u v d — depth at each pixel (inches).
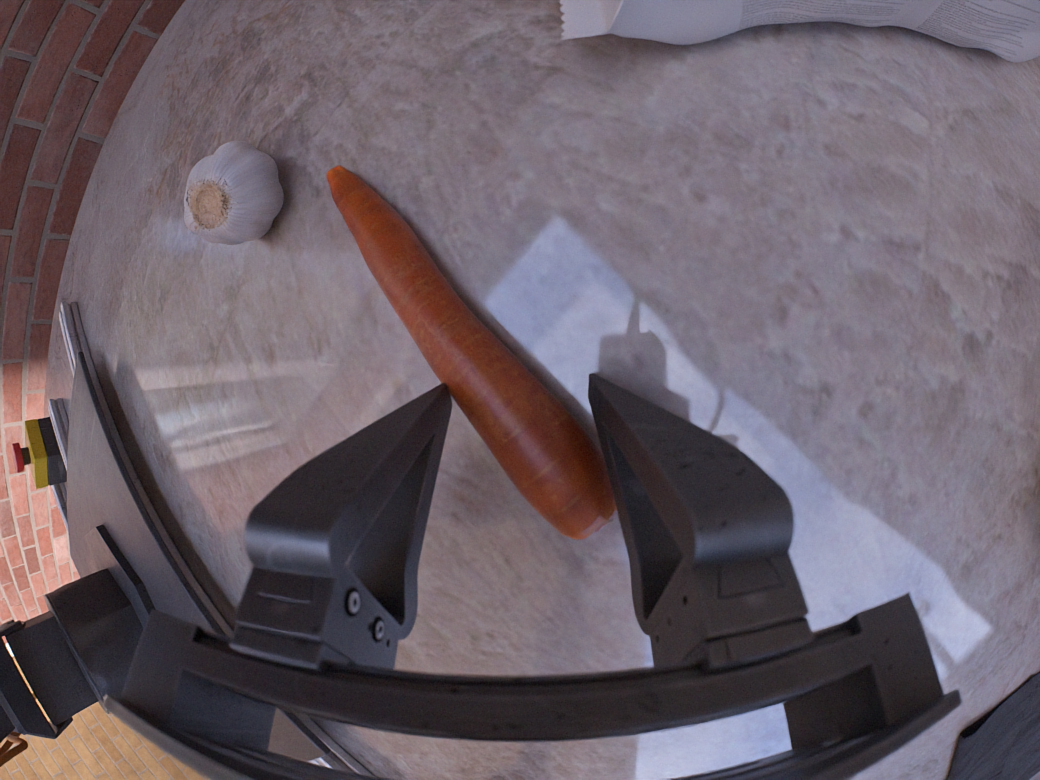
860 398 4.27
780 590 2.10
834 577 4.52
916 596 4.00
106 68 13.47
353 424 6.63
